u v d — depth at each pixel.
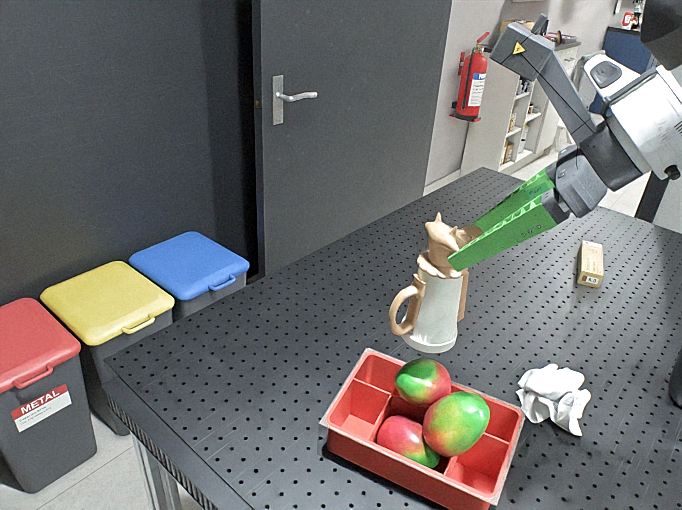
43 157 1.492
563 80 0.461
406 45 1.988
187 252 1.835
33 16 1.327
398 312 1.004
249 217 2.264
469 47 3.179
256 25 1.469
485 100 3.412
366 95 1.929
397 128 2.166
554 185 0.549
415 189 2.480
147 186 1.806
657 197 1.825
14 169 1.441
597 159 0.463
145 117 1.697
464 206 1.428
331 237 2.124
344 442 0.686
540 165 4.135
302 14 1.551
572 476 0.706
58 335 1.426
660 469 0.721
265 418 0.765
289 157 1.757
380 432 0.681
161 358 0.859
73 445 1.547
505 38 0.446
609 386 0.860
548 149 4.313
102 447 1.670
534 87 3.851
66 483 1.550
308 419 0.769
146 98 1.673
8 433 1.347
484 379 0.860
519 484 0.692
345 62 1.775
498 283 1.110
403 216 1.354
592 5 4.641
